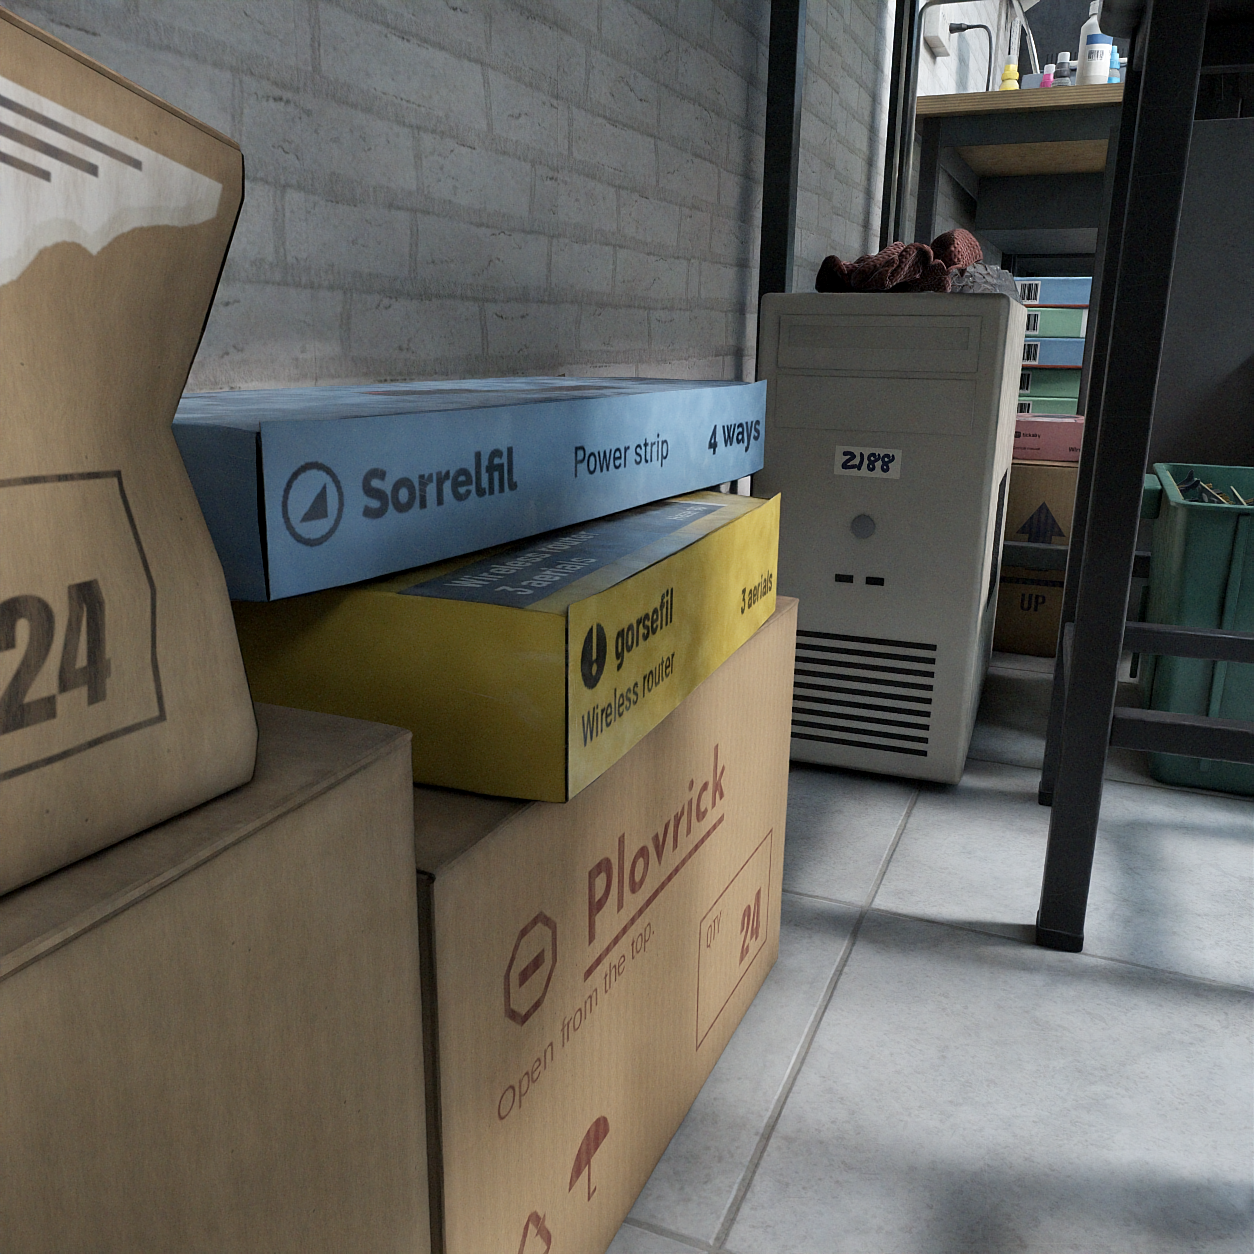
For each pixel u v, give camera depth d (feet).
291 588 0.974
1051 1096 1.754
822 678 2.950
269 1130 0.703
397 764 0.794
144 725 0.602
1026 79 7.481
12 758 0.533
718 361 4.052
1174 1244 1.470
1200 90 4.375
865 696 2.919
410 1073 0.860
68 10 1.471
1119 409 1.912
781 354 2.784
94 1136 0.566
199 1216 0.650
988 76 7.195
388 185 2.144
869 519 2.798
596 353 3.091
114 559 0.574
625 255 3.194
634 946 1.397
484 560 1.204
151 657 0.601
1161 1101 1.746
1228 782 2.918
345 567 1.032
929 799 2.876
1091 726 2.055
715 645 1.469
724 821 1.690
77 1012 0.547
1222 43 2.339
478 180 2.435
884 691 2.897
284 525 0.957
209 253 0.626
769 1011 1.965
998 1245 1.465
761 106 4.170
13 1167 0.521
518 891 1.083
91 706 0.569
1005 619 4.195
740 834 1.781
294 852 0.693
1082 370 4.516
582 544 1.296
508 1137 1.125
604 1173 1.395
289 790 0.693
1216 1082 1.793
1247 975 2.097
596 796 1.230
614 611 1.106
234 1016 0.658
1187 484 3.448
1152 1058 1.851
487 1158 1.089
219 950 0.639
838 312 2.713
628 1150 1.469
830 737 2.980
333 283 2.028
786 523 2.886
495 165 2.492
